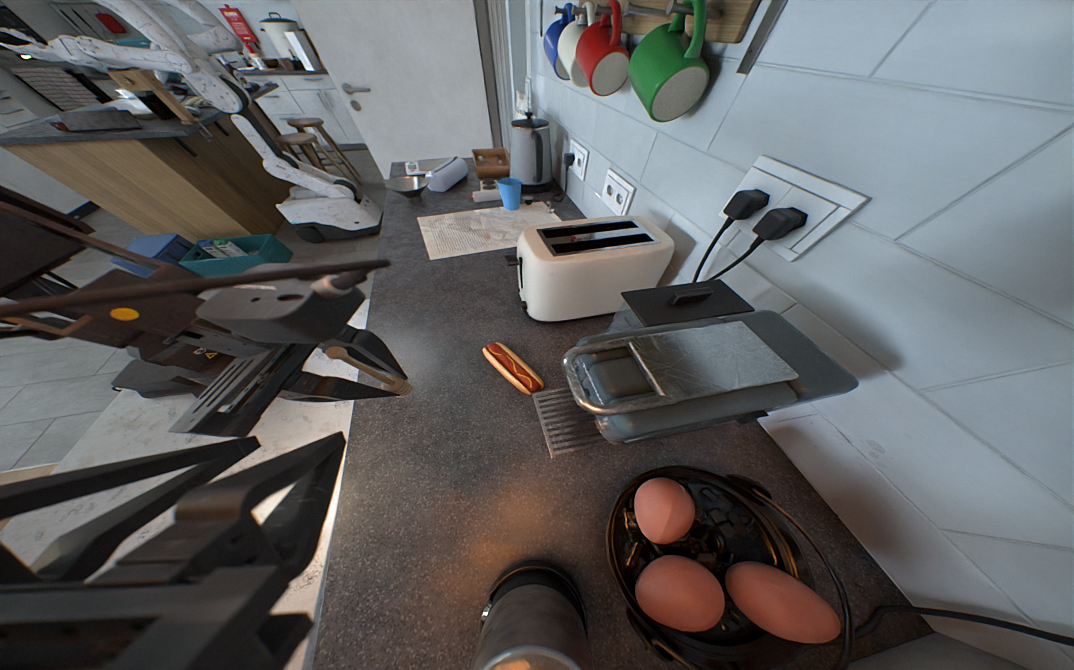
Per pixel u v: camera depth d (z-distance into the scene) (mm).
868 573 312
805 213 290
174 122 1600
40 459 1182
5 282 114
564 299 482
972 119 188
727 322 256
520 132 817
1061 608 205
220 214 1933
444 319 570
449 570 313
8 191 134
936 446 246
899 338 251
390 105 1670
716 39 326
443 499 359
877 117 229
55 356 1537
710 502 322
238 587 61
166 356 441
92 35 2863
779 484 370
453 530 337
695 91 355
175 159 1706
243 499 81
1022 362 194
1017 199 180
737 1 295
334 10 1322
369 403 447
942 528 256
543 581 270
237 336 146
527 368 458
